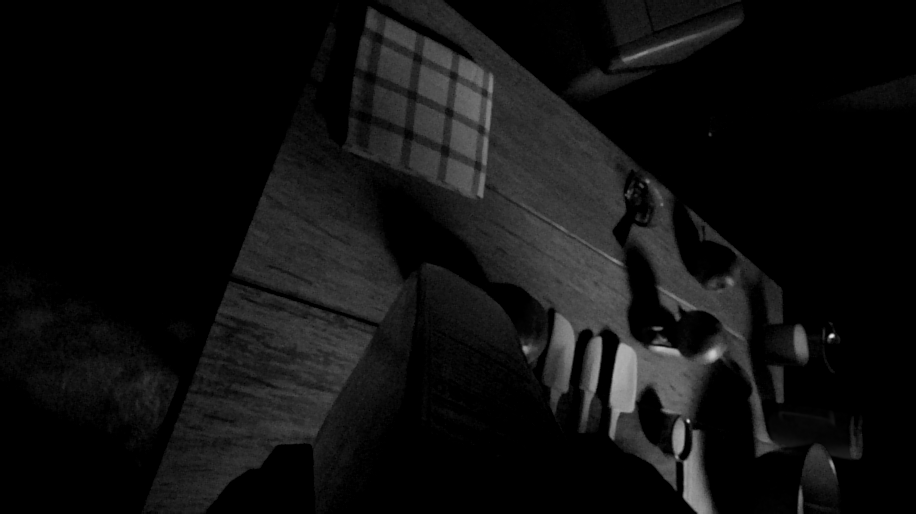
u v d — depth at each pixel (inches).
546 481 3.63
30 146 33.76
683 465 28.05
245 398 13.41
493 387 4.70
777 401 39.72
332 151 16.16
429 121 18.19
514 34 46.24
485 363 5.18
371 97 16.75
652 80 98.08
